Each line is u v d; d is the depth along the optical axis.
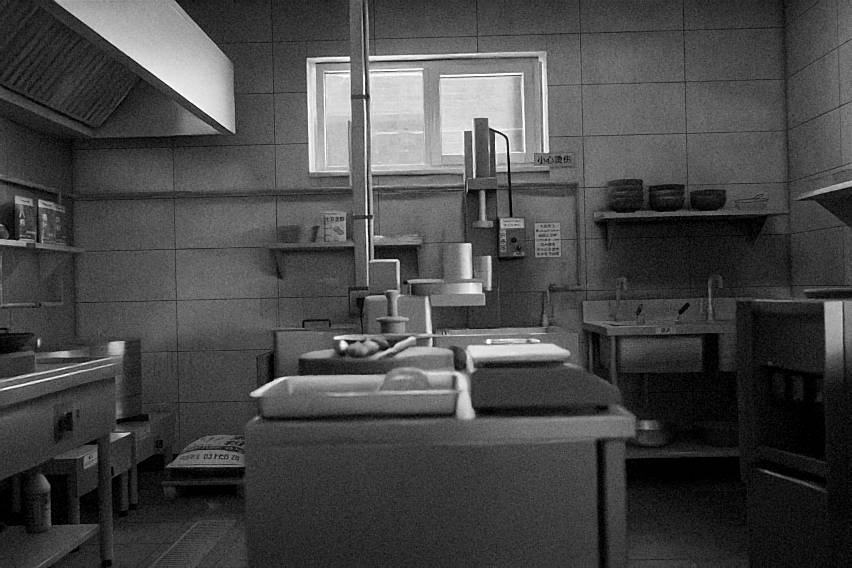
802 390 2.050
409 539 1.384
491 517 1.382
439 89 4.621
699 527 3.277
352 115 2.906
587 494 1.380
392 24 4.543
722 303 4.469
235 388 4.550
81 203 4.566
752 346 2.195
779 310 2.082
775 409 2.209
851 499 1.923
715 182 4.513
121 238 4.563
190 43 3.630
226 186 4.554
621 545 1.380
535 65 4.635
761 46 4.512
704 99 4.515
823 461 1.966
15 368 2.535
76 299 4.565
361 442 1.386
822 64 4.072
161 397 4.556
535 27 4.531
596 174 4.523
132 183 4.562
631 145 4.521
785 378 2.150
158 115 4.380
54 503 3.902
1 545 2.740
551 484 1.381
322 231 4.546
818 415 2.131
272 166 4.551
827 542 1.907
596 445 1.418
